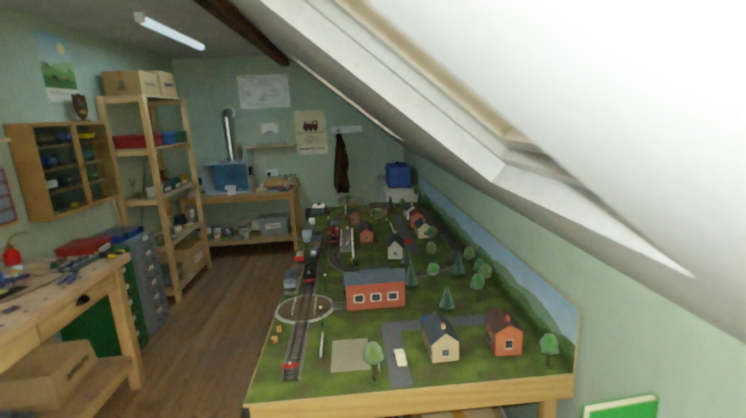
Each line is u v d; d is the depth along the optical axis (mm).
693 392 878
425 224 2774
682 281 618
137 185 3830
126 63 3775
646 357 1016
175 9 2658
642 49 187
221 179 4969
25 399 1981
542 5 210
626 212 474
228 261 4758
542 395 1339
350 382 1334
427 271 2040
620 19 179
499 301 1839
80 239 2780
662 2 154
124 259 2357
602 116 282
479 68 369
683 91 194
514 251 1812
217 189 4998
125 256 2369
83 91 3127
